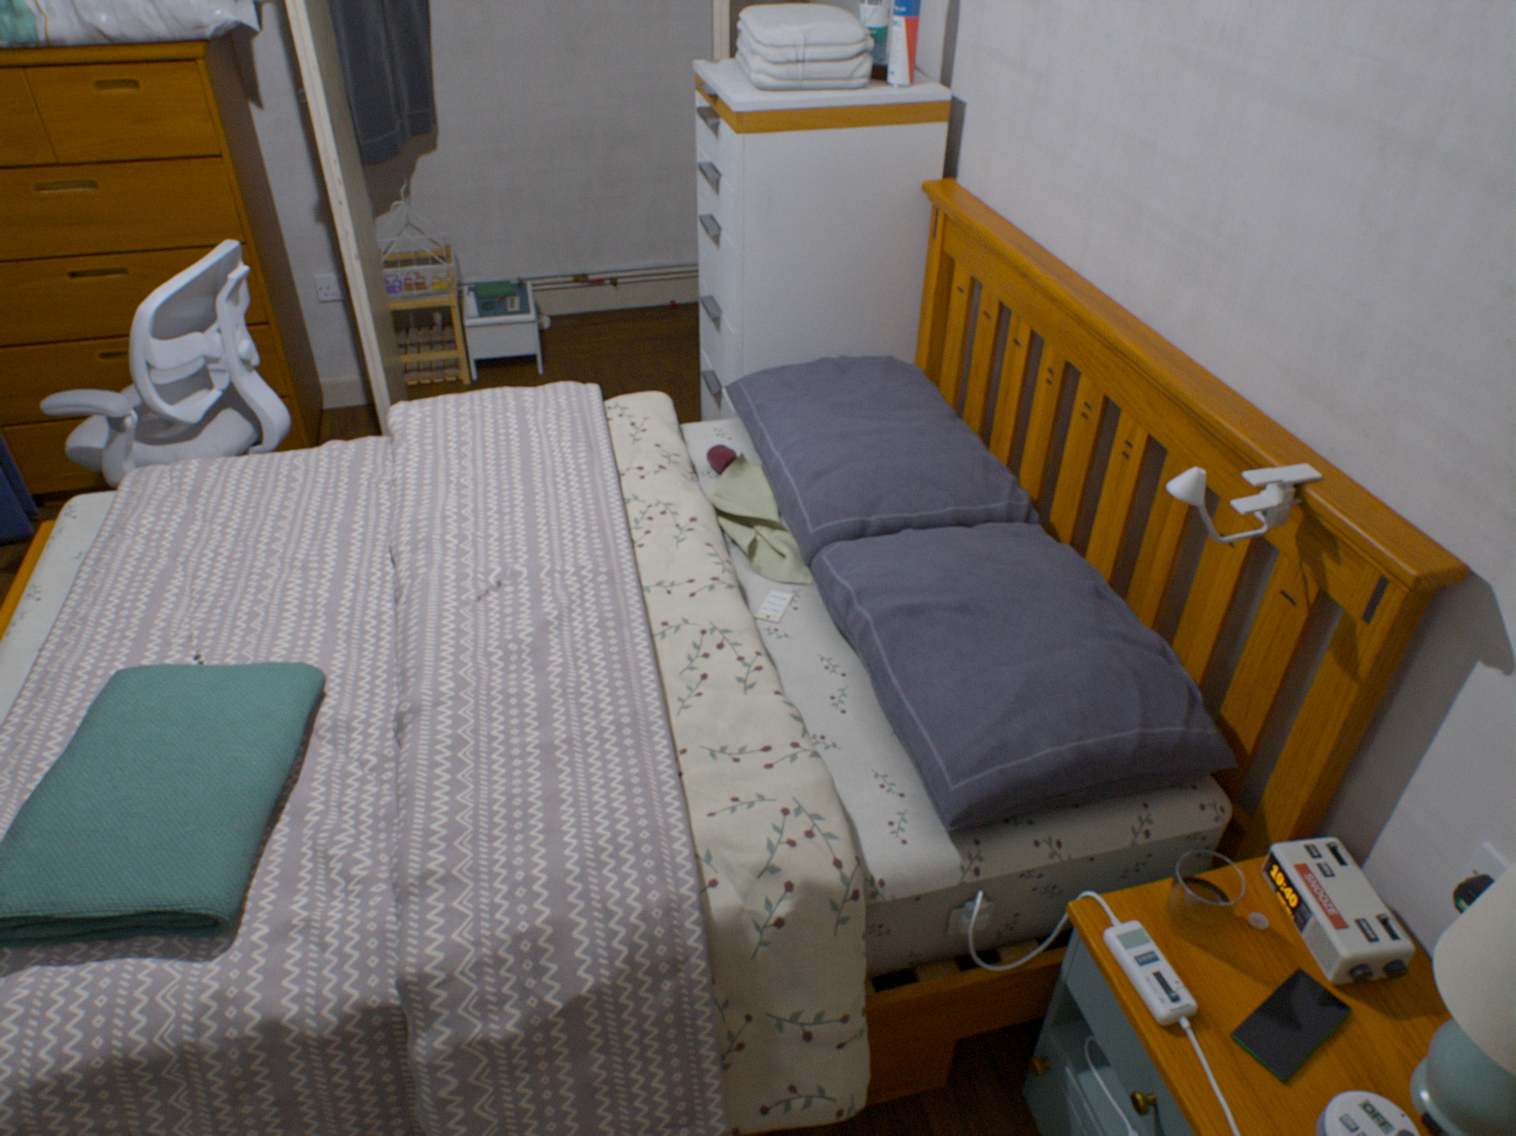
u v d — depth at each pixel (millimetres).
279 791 1473
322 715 1632
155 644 1768
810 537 1940
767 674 1657
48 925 1303
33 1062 1205
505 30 3677
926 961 1587
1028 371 2138
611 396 3746
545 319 4197
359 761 1561
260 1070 1259
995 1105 1764
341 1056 1277
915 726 1564
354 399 3658
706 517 2026
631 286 4314
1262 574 1618
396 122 3409
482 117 3819
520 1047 1240
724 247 2480
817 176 2324
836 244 2428
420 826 1355
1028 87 2074
